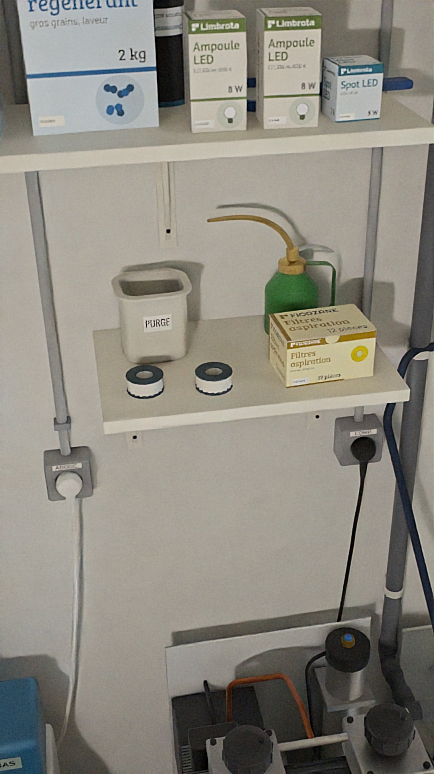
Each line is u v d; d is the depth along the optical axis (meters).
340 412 1.496
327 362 1.181
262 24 0.967
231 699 1.565
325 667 1.684
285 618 1.712
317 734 1.782
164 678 1.736
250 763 1.247
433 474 1.598
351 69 1.002
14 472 1.444
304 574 1.664
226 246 1.314
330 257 1.352
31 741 1.416
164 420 1.136
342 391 1.176
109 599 1.612
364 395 1.170
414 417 1.459
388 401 1.181
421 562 1.460
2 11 1.108
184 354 1.256
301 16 0.955
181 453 1.482
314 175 1.283
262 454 1.511
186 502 1.534
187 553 1.591
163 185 1.240
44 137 1.000
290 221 1.312
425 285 1.341
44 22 0.951
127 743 1.810
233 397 1.168
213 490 1.531
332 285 1.307
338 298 1.389
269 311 1.289
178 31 1.074
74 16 0.954
